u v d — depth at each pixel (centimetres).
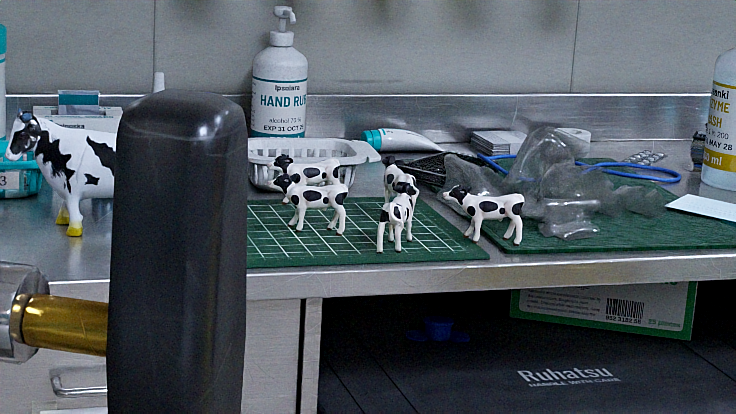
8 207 156.5
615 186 180.1
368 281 143.4
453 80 199.7
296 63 180.8
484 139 195.7
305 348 146.1
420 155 192.1
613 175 185.7
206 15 186.9
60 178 146.4
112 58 184.9
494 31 199.5
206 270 18.3
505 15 199.4
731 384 173.9
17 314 19.5
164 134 17.9
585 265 150.3
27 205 157.7
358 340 181.0
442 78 199.1
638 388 170.9
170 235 18.1
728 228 163.8
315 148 177.5
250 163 169.9
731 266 155.7
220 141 18.1
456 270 146.0
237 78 190.5
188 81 188.6
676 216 167.7
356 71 195.1
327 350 176.5
